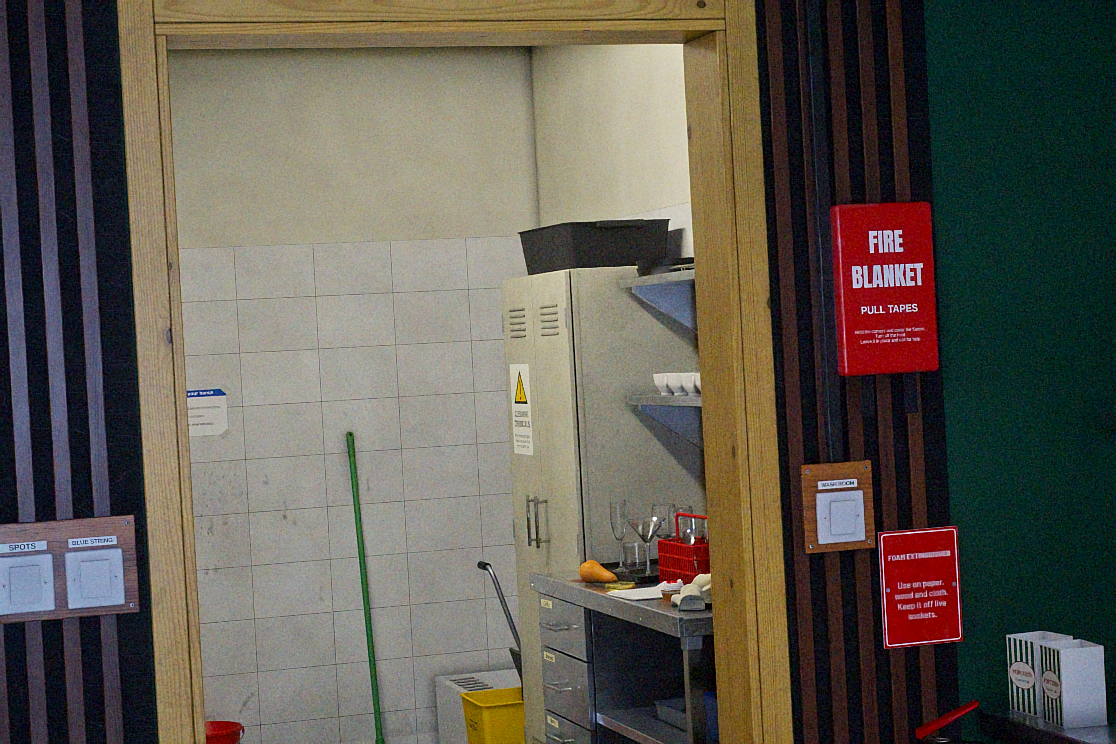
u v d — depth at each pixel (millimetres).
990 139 3785
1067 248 3829
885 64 3720
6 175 3271
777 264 3655
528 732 7341
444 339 8355
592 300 6702
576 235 6810
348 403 8241
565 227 6810
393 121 8297
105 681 3312
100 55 3325
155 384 3345
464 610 8375
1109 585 3852
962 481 3766
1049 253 3818
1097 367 3846
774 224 3658
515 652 7615
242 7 3387
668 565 6136
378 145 8280
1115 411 3794
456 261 8370
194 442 8067
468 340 8383
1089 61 3844
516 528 7344
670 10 3600
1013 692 3707
